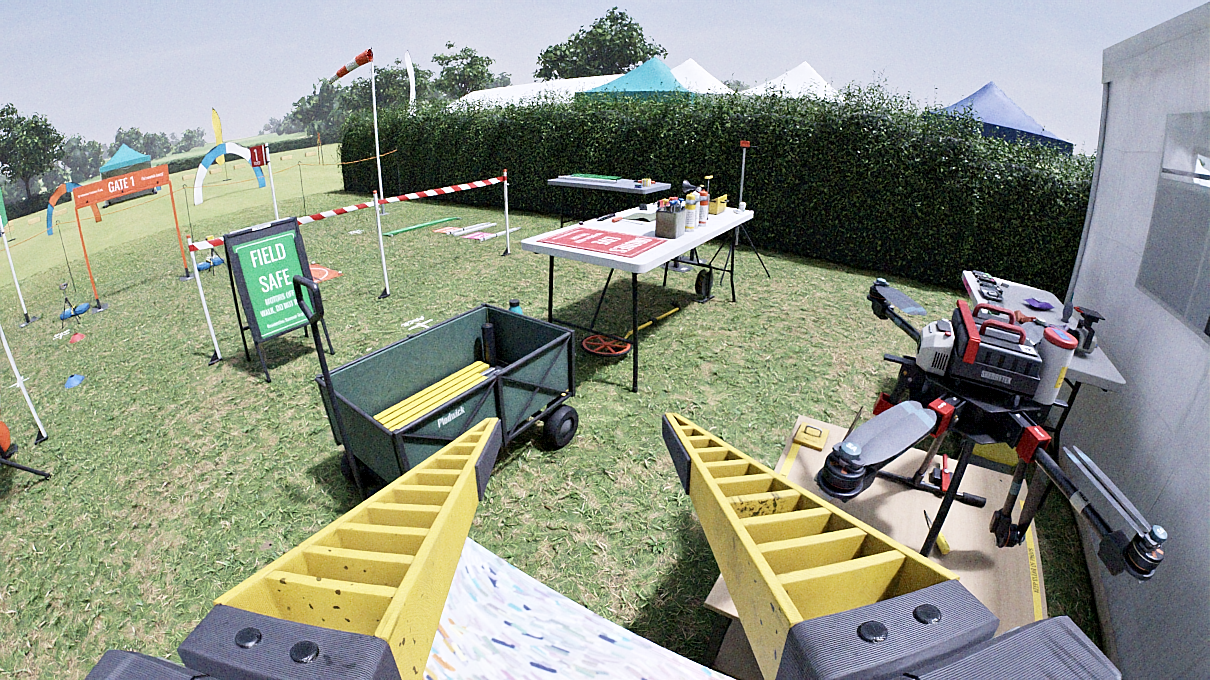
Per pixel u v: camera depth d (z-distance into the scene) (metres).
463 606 0.551
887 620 0.054
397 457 1.333
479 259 4.803
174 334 2.999
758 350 2.977
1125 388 1.214
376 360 1.738
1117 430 1.205
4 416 1.631
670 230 2.573
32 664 0.587
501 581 0.595
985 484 1.066
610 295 3.864
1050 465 0.541
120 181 3.424
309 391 2.403
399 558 0.077
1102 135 1.568
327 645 0.052
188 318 3.304
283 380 2.492
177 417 2.029
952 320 0.836
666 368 2.754
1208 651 0.372
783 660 0.058
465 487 0.111
